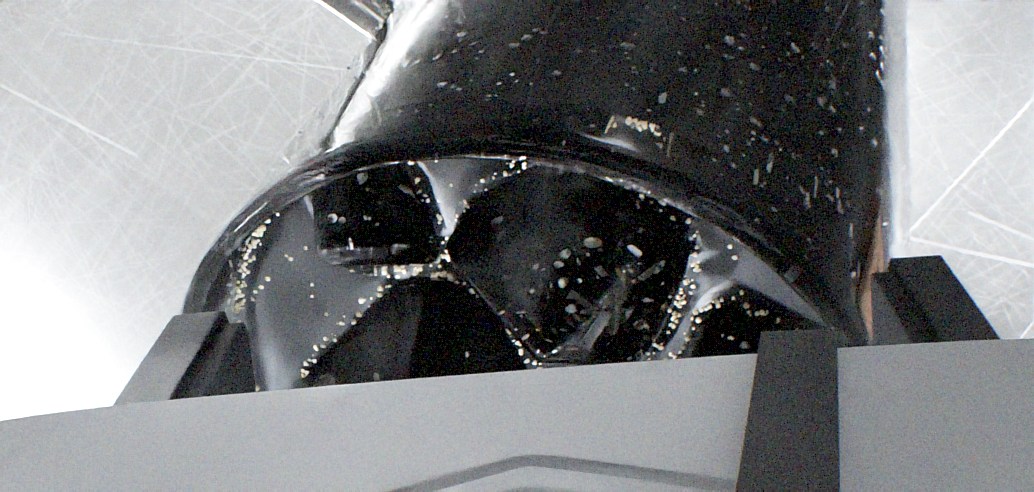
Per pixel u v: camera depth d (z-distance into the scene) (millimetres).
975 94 342
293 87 395
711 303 220
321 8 380
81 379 476
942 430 109
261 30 388
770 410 108
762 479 95
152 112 412
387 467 115
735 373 123
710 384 122
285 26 386
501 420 120
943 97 345
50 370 477
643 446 112
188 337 194
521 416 120
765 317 219
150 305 451
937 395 115
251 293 244
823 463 97
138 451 124
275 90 397
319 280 239
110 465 123
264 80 397
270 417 127
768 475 96
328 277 238
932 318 170
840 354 125
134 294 450
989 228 360
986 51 335
